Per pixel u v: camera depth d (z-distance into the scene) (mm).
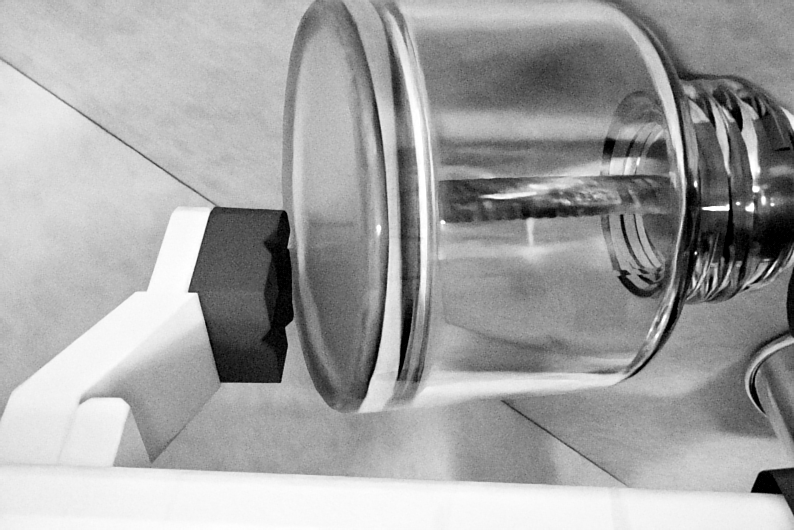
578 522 94
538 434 262
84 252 189
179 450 194
